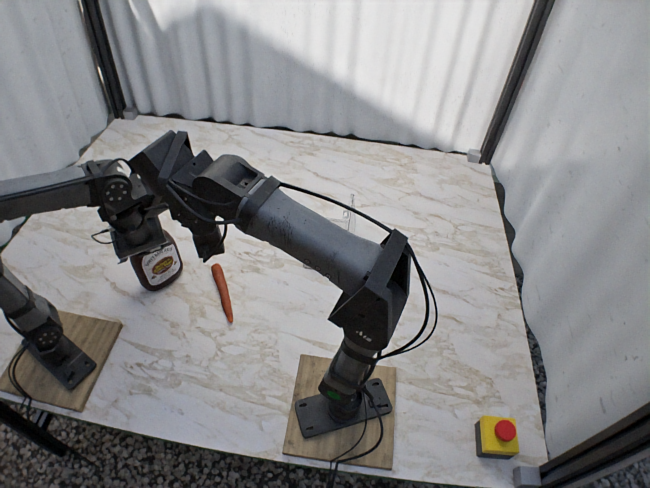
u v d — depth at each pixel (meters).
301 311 0.977
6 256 1.022
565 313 0.850
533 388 0.873
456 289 1.049
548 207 0.976
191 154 0.532
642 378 0.563
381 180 1.329
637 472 1.381
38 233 1.085
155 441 1.390
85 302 0.949
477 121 1.371
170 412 0.793
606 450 0.549
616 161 0.717
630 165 0.669
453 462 0.761
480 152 1.419
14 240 1.061
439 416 0.823
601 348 0.695
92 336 0.875
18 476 1.253
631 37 0.682
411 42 1.212
